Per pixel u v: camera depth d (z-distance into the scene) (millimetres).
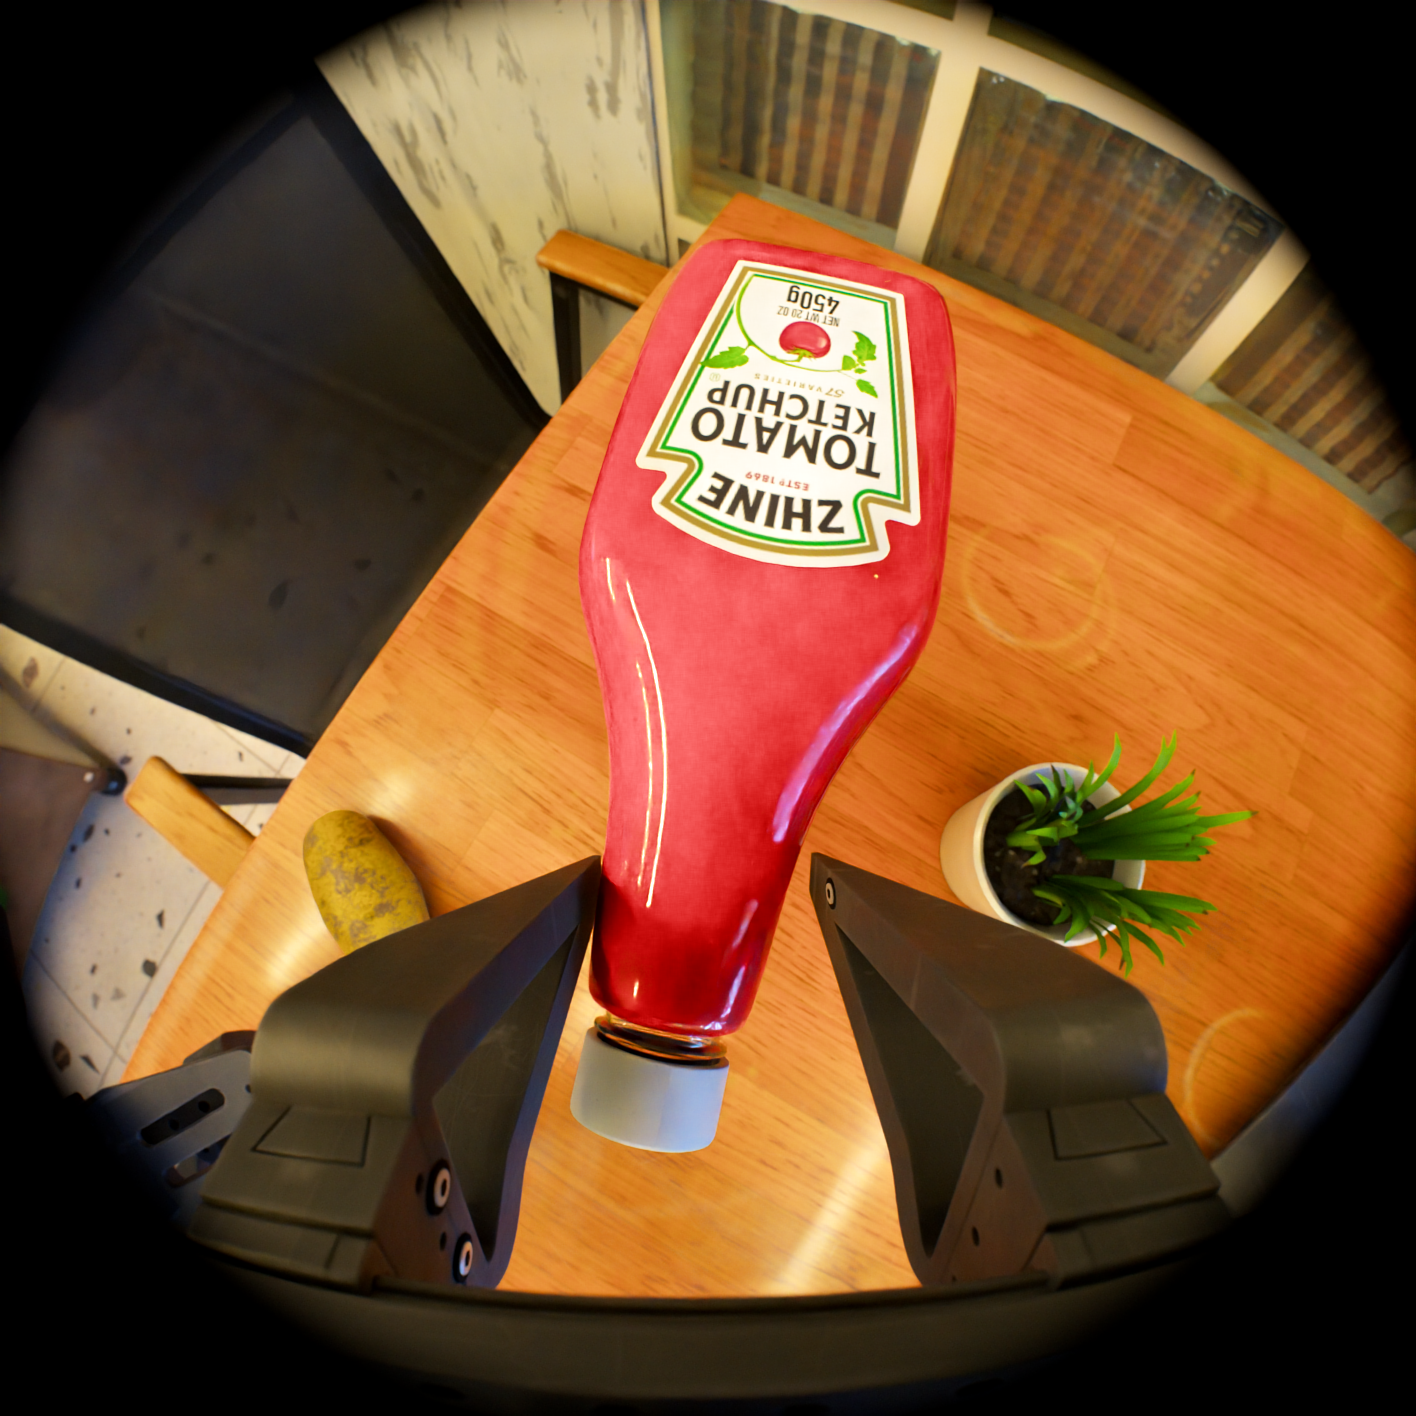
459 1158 88
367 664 689
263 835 325
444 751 333
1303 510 352
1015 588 345
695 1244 275
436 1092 68
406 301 560
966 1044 71
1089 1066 63
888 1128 97
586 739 332
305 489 566
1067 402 372
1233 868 306
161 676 514
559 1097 292
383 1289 50
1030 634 339
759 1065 294
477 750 333
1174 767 319
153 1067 297
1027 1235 55
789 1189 280
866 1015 107
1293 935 296
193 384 450
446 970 79
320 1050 64
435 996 72
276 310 476
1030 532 352
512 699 339
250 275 446
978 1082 68
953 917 96
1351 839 306
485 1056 101
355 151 457
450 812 326
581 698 338
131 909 1044
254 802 575
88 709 1136
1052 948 82
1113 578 345
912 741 327
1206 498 355
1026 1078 63
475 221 603
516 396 708
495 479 733
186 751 1110
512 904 106
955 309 391
